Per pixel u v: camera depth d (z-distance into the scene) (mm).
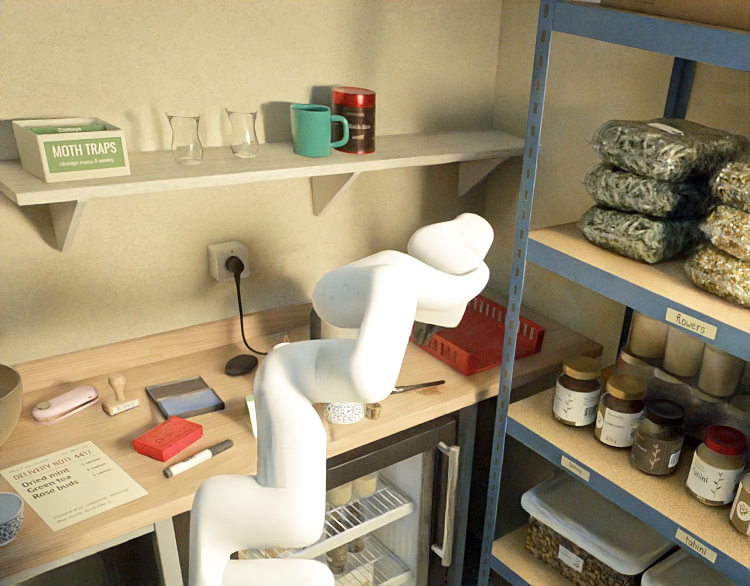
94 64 1350
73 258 1466
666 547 1714
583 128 1842
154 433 1387
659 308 1288
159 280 1602
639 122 1398
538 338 1887
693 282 1348
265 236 1729
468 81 1934
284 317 1839
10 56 1261
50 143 1218
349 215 1861
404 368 1767
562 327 2069
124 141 1298
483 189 2134
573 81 1821
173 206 1555
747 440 1416
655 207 1334
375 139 1672
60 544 1169
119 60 1374
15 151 1324
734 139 1418
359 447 1586
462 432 1816
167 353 1668
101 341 1574
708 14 1144
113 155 1294
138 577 1860
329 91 1683
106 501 1256
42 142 1210
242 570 943
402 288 1013
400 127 1853
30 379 1491
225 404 1548
